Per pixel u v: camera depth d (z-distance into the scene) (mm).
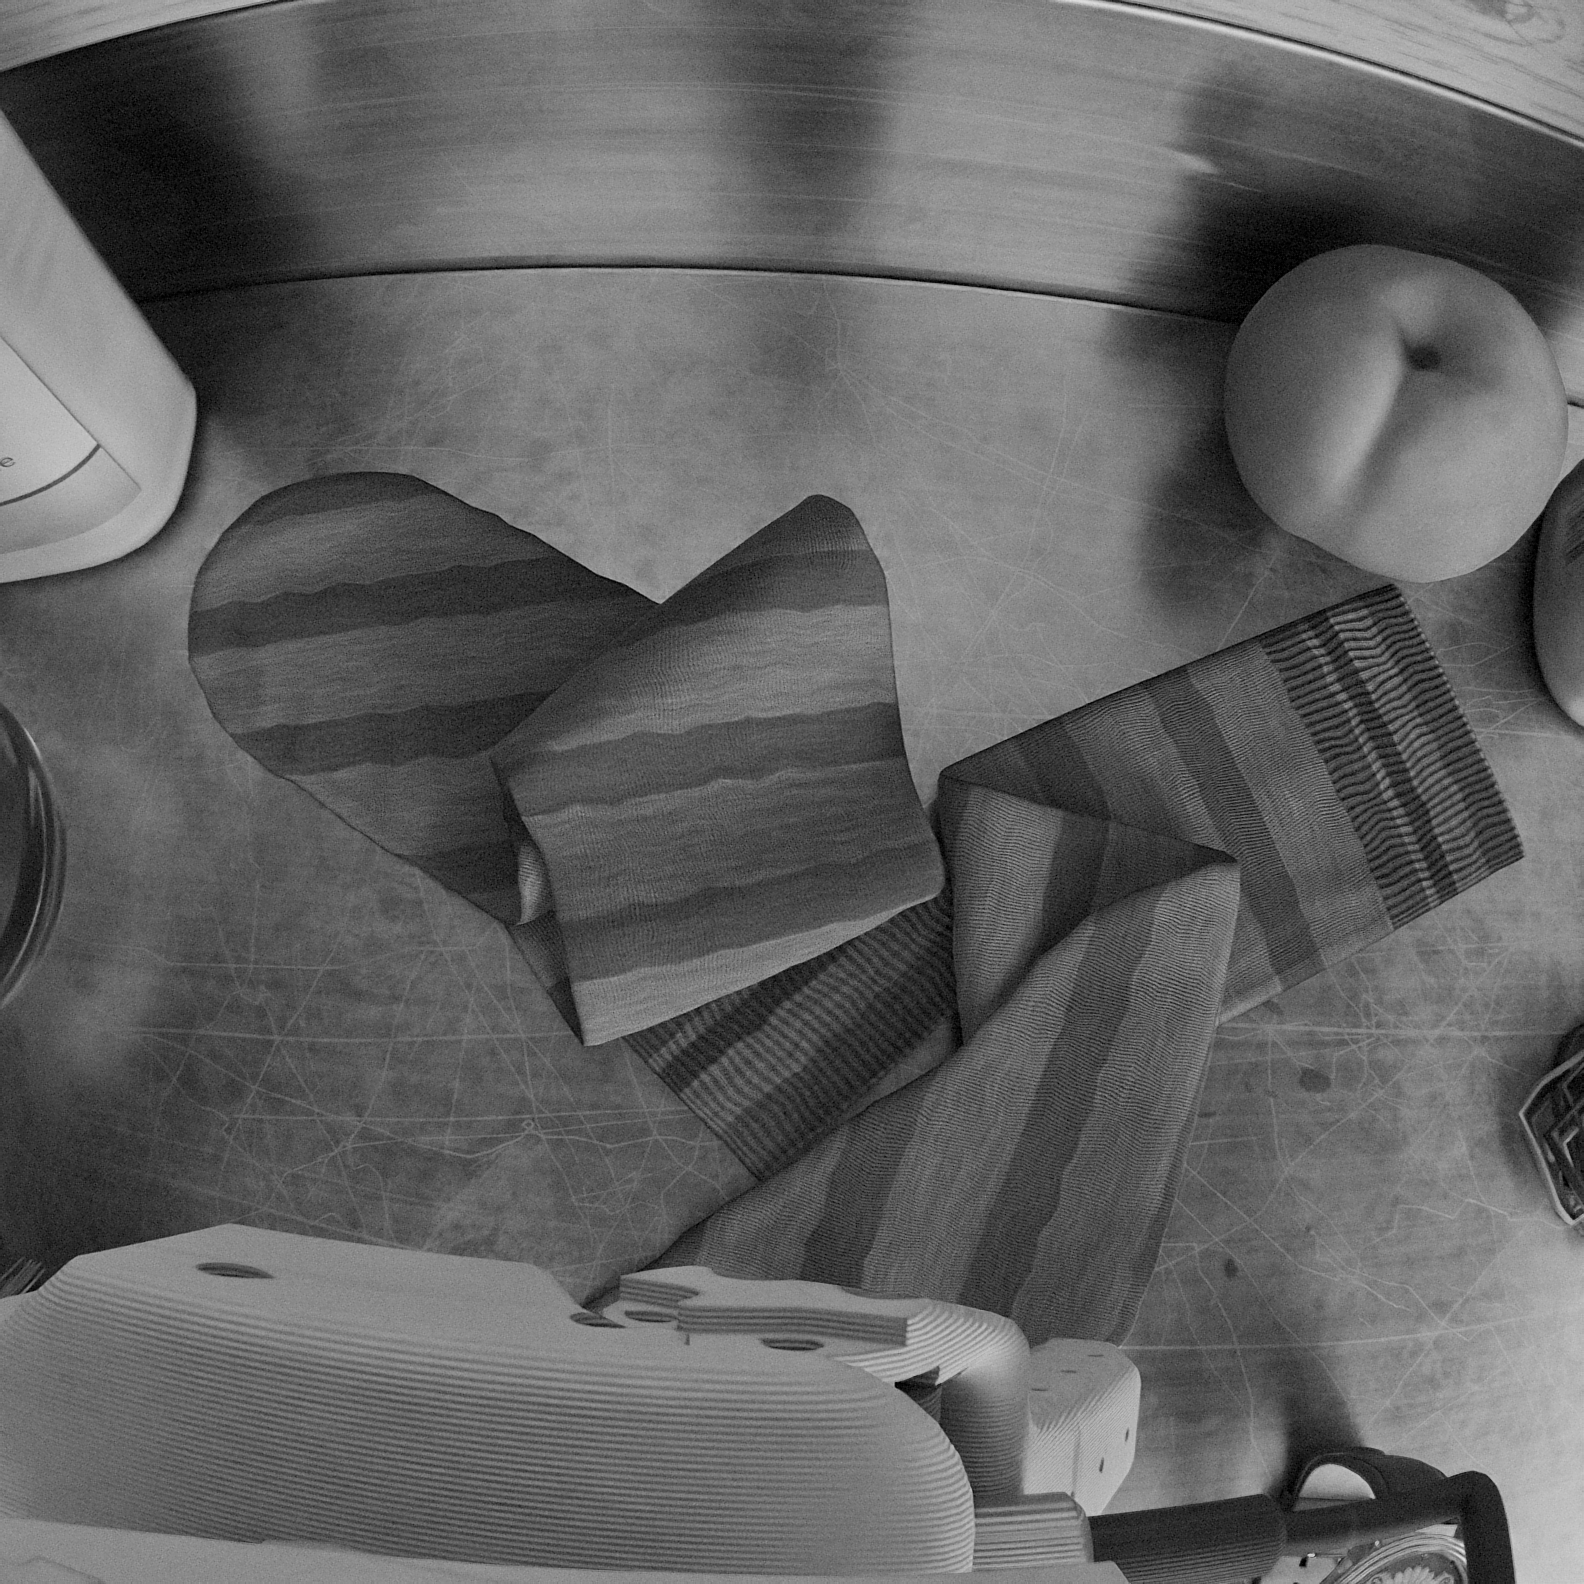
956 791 232
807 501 242
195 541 257
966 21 190
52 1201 220
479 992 235
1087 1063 223
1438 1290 222
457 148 231
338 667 247
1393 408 198
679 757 226
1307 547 262
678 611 230
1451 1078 233
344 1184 225
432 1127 228
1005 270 271
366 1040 232
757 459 263
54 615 252
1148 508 262
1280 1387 217
